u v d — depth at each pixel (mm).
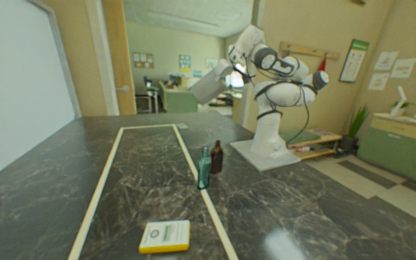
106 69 1245
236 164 731
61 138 863
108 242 368
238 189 571
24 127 711
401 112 2173
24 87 734
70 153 724
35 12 861
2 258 324
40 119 821
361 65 2536
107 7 1354
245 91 1886
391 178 2065
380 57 2471
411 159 1976
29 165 620
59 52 1051
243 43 705
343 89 2578
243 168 703
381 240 419
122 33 1454
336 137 2288
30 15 820
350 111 2905
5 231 376
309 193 576
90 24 1116
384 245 407
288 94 631
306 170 723
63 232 383
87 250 349
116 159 703
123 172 618
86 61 1184
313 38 1954
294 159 786
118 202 479
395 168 2116
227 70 792
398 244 412
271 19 1646
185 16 4944
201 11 4456
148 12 4631
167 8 4416
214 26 5525
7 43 664
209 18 4969
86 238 373
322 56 2099
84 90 1243
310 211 497
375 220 481
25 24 778
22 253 335
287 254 370
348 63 2366
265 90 699
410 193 1796
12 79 672
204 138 1000
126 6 4483
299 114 2369
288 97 634
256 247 380
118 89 1547
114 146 817
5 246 345
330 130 2870
